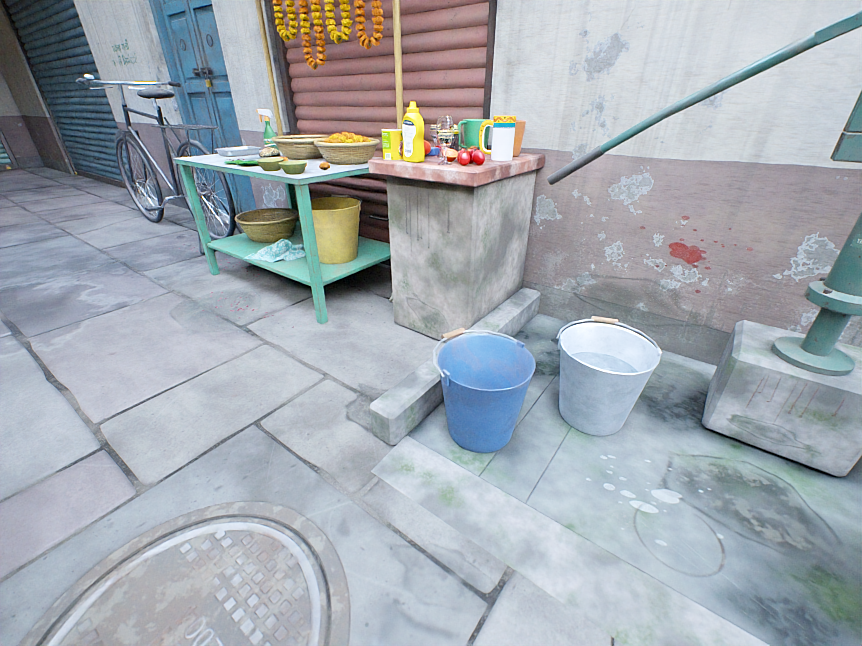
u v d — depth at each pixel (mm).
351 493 1061
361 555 910
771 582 847
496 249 1573
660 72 1298
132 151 4104
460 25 1684
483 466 1118
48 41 4440
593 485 1062
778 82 1148
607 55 1366
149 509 1014
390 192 1551
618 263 1617
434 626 787
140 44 3179
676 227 1444
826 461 1072
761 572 865
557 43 1441
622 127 1423
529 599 830
